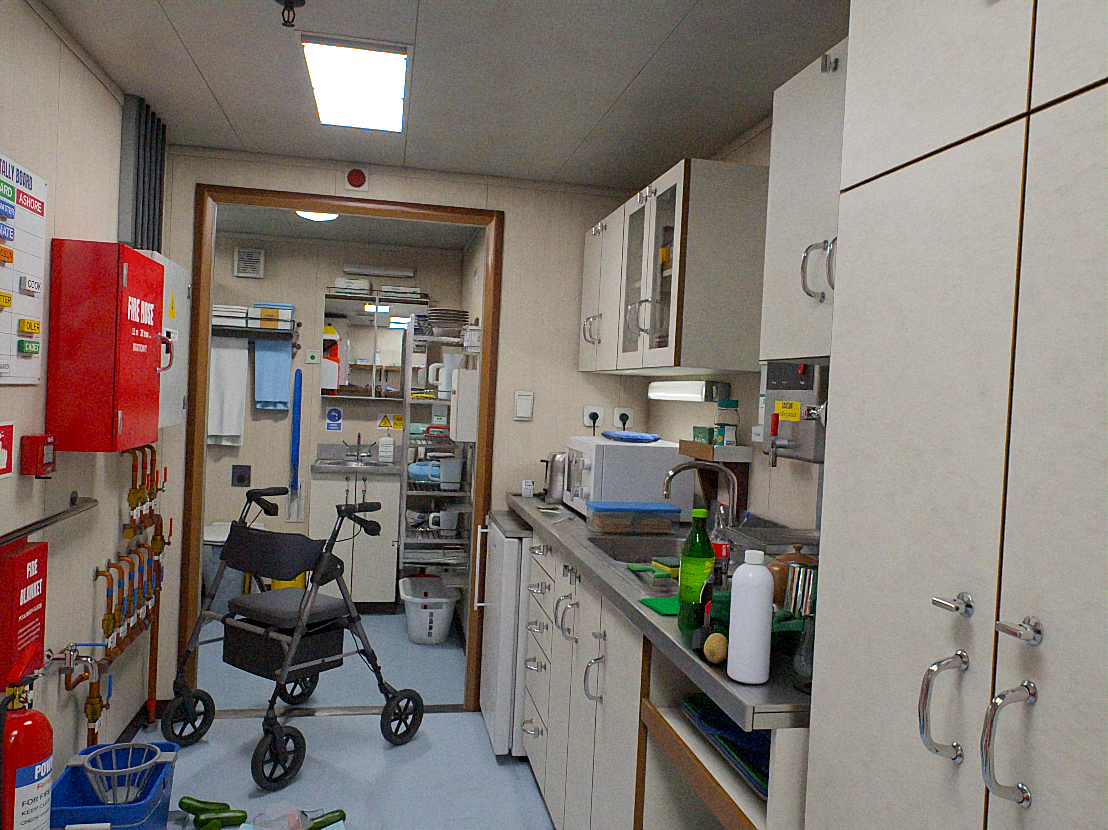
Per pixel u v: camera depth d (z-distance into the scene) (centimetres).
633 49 216.1
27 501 211.0
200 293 329.4
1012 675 81.4
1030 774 78.7
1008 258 84.3
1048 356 78.7
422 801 276.7
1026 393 81.2
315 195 336.6
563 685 245.1
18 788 179.2
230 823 254.9
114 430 222.7
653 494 290.6
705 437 276.8
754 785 136.8
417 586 485.2
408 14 202.2
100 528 267.4
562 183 356.5
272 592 320.4
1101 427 72.6
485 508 353.7
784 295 175.1
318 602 309.0
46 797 185.1
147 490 296.5
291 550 290.4
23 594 198.0
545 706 268.9
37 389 214.0
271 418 525.0
